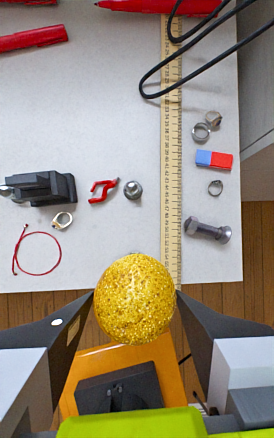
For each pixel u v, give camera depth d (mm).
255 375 52
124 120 187
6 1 175
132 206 189
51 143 184
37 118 183
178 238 186
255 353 56
